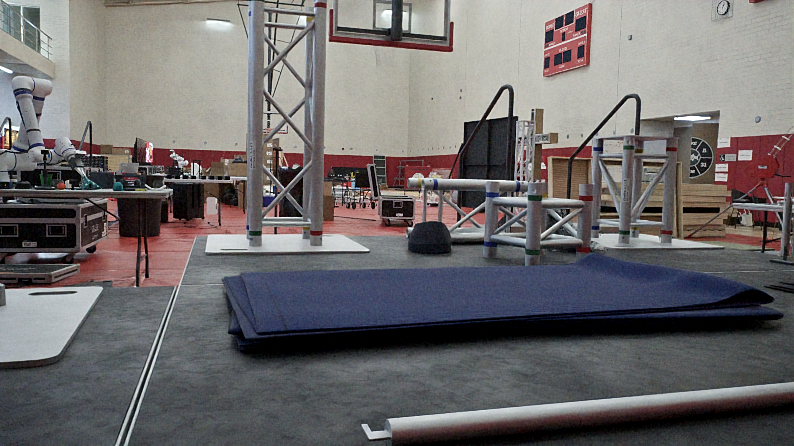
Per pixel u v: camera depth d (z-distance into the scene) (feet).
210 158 111.972
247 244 7.981
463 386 2.936
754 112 43.219
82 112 88.541
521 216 7.071
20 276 15.160
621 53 57.534
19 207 17.373
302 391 2.812
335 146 118.516
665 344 3.788
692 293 4.651
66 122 81.138
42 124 80.363
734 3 44.968
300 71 115.578
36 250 17.559
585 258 6.249
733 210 40.484
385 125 121.022
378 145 120.921
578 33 63.571
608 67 59.439
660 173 9.504
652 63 53.410
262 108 7.722
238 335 3.603
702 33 47.916
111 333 3.699
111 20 105.876
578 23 63.573
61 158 14.846
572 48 64.631
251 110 7.691
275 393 2.778
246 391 2.793
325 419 2.502
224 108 112.204
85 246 18.417
